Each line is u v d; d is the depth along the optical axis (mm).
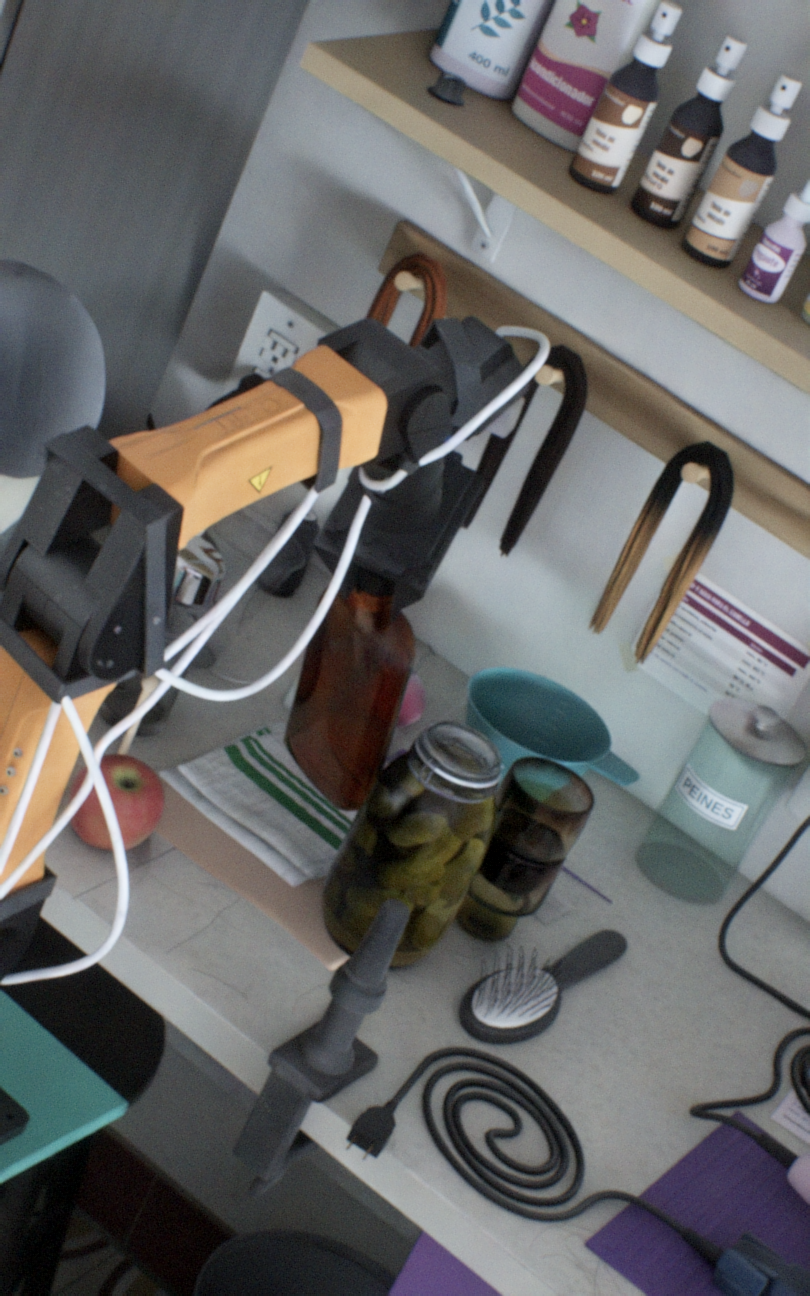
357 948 1844
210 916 1992
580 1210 1868
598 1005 2086
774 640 2261
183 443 1637
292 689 2263
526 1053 2001
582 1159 1913
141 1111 2789
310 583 2460
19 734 1679
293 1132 1875
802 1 2114
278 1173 1905
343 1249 2552
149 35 2117
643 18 2092
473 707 2255
